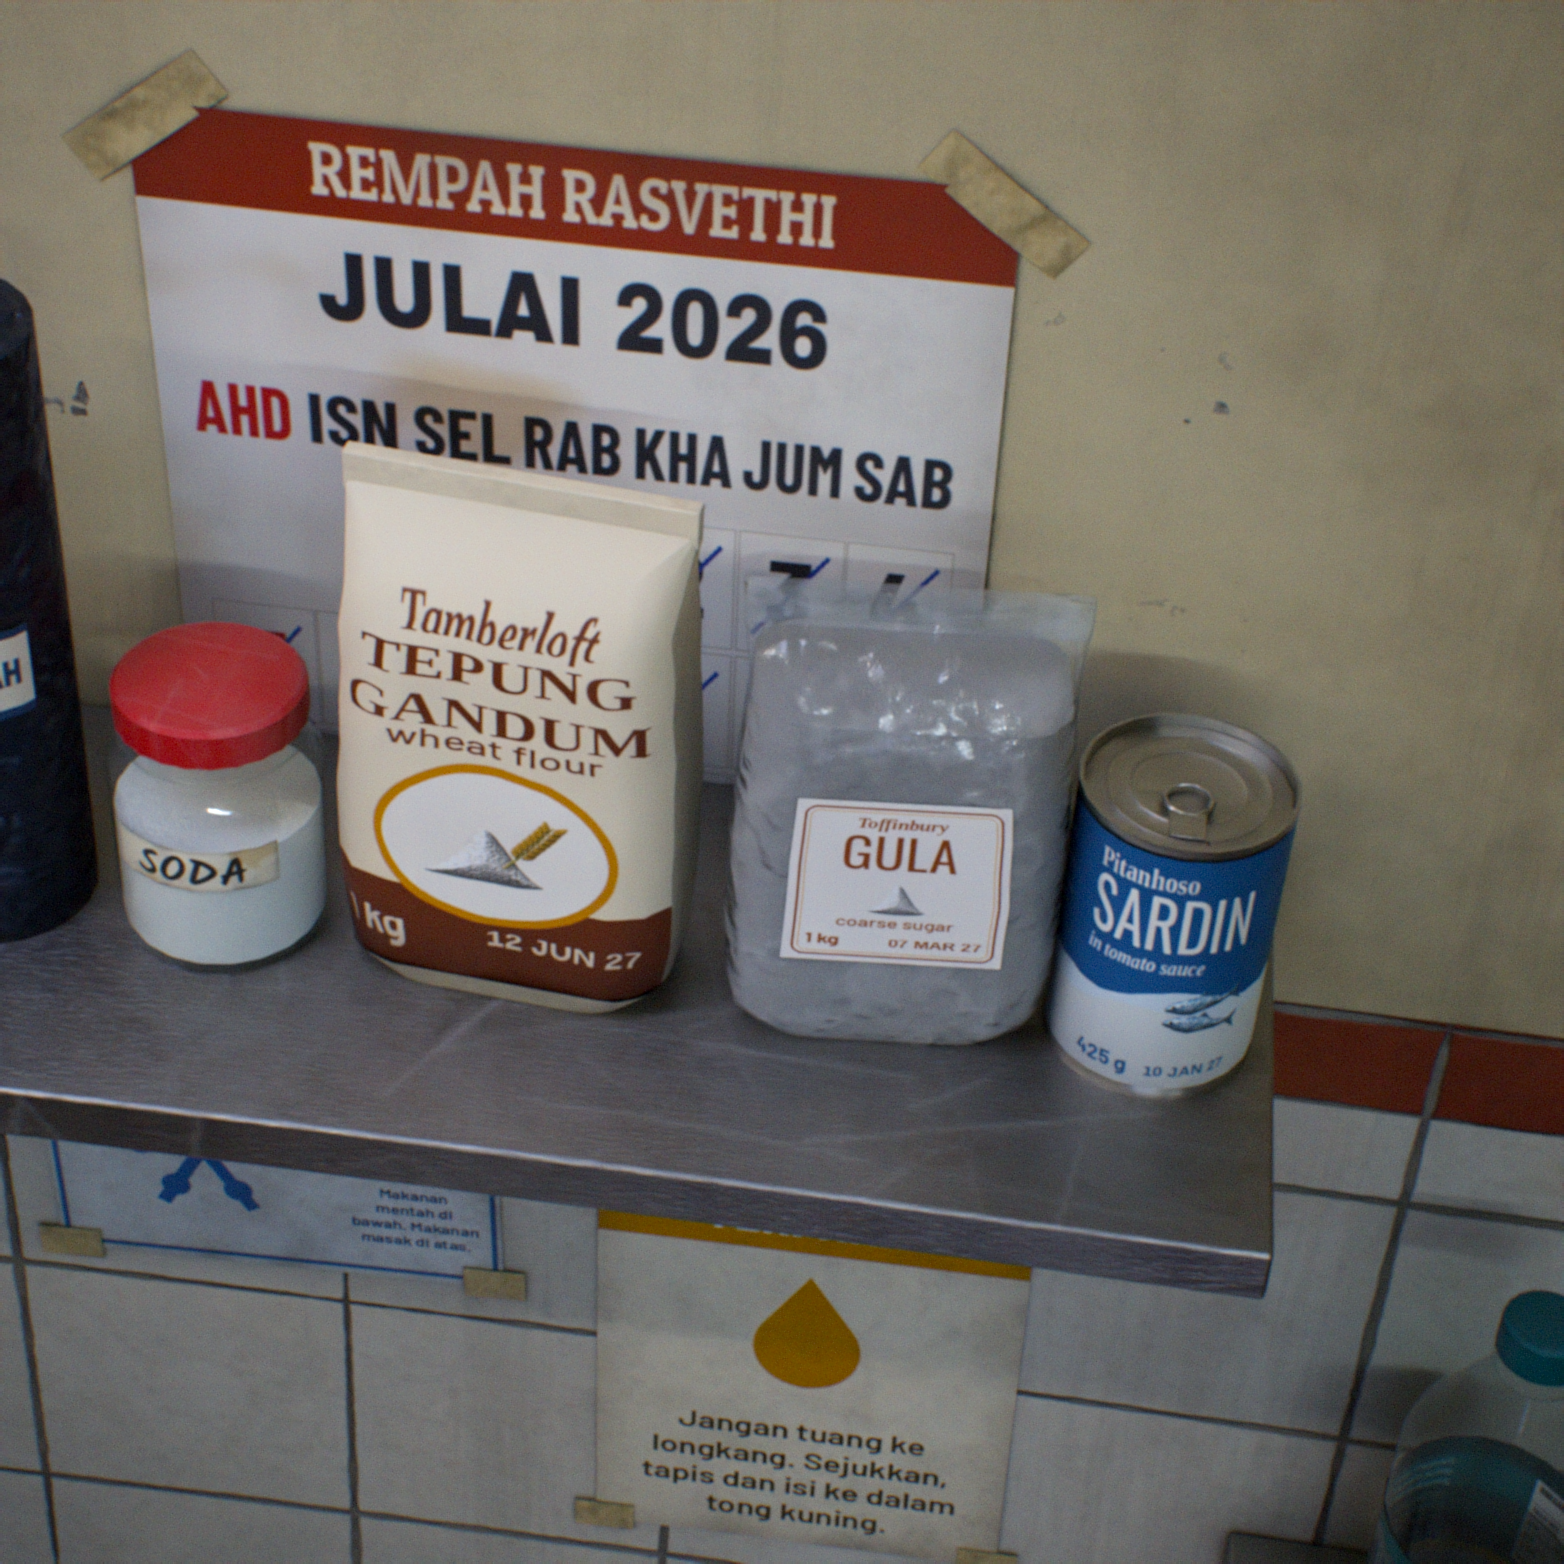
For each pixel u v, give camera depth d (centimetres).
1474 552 108.0
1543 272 101.1
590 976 106.1
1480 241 100.6
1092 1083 106.7
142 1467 149.5
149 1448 148.5
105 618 117.5
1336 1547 142.0
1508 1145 125.2
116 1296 142.0
